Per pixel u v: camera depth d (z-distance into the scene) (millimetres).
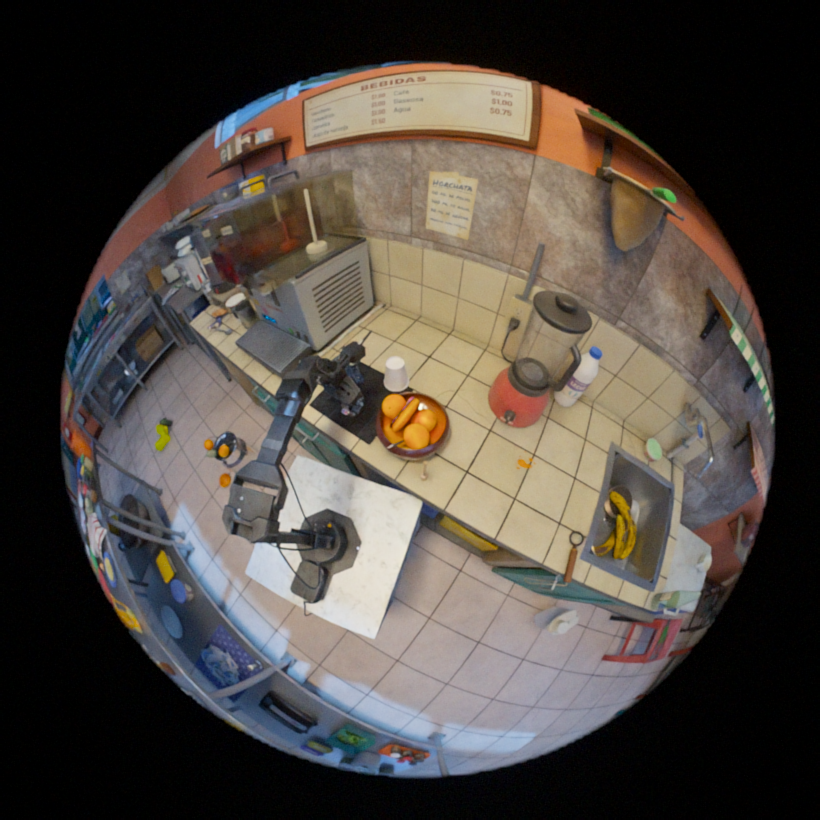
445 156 455
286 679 737
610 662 835
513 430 742
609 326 582
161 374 2065
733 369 324
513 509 622
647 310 476
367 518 756
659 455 653
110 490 1270
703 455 578
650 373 579
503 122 286
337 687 882
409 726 734
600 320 588
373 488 806
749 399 290
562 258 541
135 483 1386
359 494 794
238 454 1319
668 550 510
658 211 202
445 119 334
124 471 993
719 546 652
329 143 494
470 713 788
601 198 343
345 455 949
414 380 830
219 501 1430
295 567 662
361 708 805
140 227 955
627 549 653
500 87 163
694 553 567
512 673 938
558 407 788
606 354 650
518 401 662
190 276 1148
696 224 173
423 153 469
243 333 974
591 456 697
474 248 669
